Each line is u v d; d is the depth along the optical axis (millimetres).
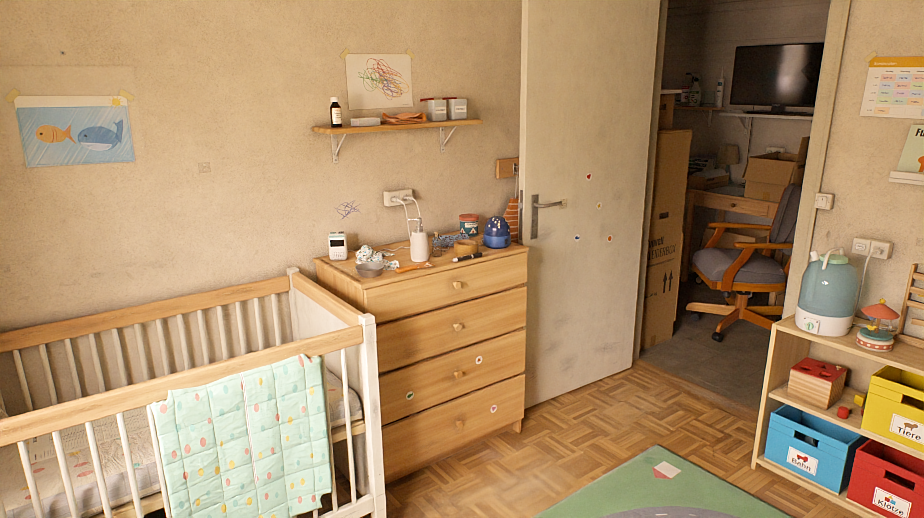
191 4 2007
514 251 2532
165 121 2042
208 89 2097
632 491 2421
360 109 2447
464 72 2700
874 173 2298
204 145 2131
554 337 3021
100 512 1607
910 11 2118
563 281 2962
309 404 1830
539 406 3061
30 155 1843
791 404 2390
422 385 2394
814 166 2455
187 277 2201
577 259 2981
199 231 2188
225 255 2263
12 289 1897
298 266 2446
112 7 1882
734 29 4661
